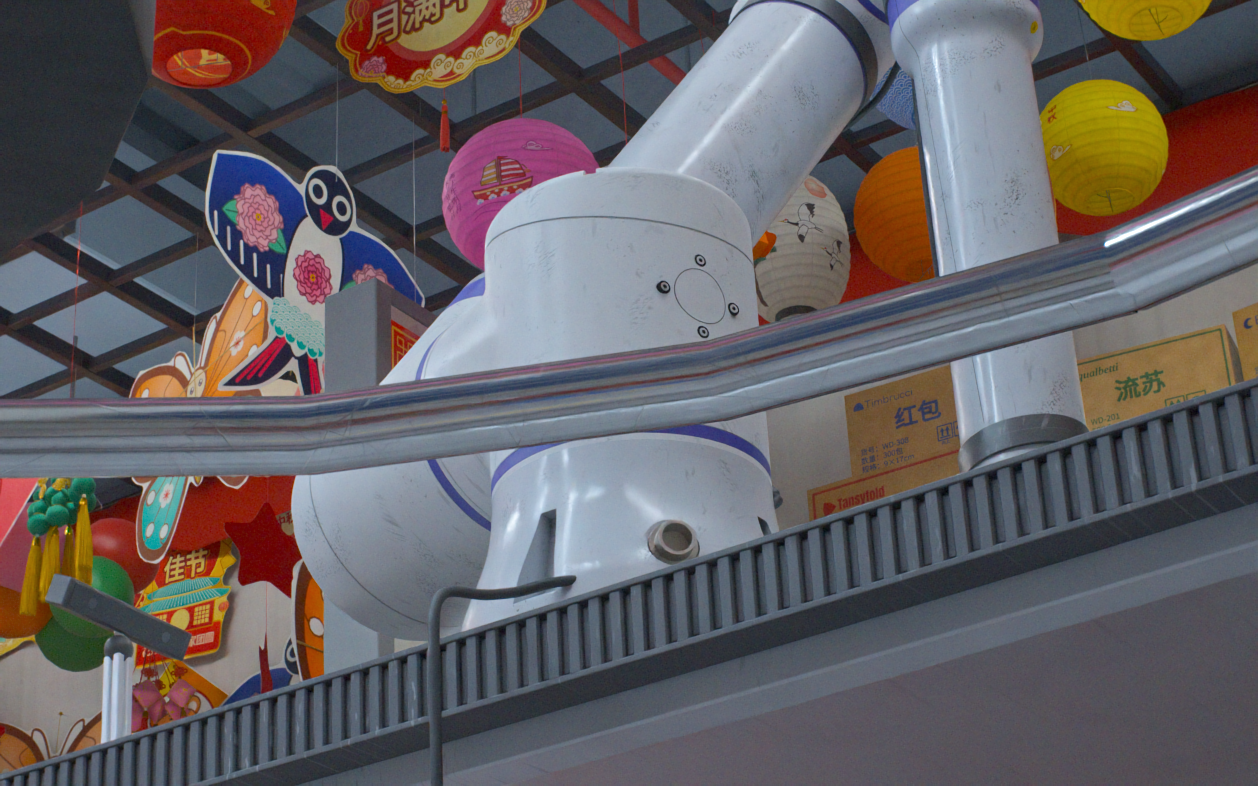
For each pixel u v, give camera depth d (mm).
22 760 6538
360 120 6760
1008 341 468
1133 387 4869
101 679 6532
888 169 4741
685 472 1431
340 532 1655
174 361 5502
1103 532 1173
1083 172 4705
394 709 1354
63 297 5811
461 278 5804
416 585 1644
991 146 1854
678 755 1446
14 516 5518
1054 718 1428
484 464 1543
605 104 5233
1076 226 5315
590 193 1511
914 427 5128
